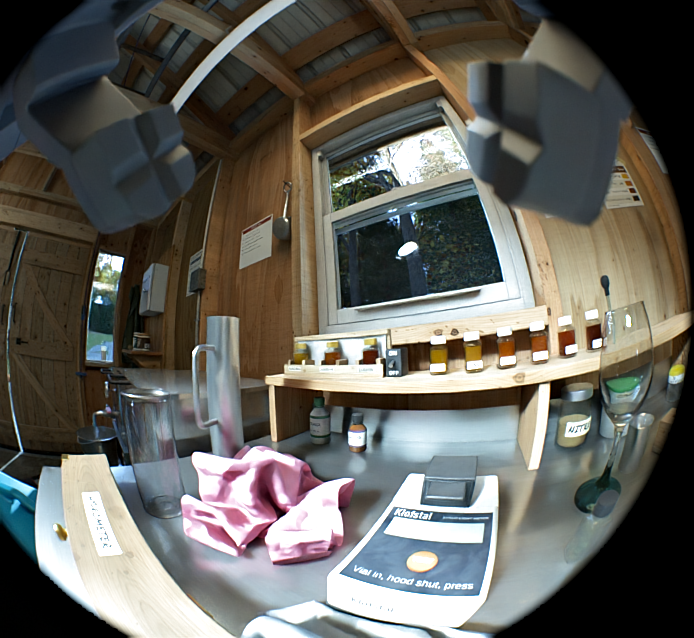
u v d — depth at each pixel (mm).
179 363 1361
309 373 470
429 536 96
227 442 289
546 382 189
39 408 880
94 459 164
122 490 173
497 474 198
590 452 105
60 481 113
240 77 974
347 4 470
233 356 326
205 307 1061
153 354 1267
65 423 1061
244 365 917
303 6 517
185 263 1507
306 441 466
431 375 340
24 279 932
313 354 522
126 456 612
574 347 187
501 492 156
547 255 290
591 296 255
